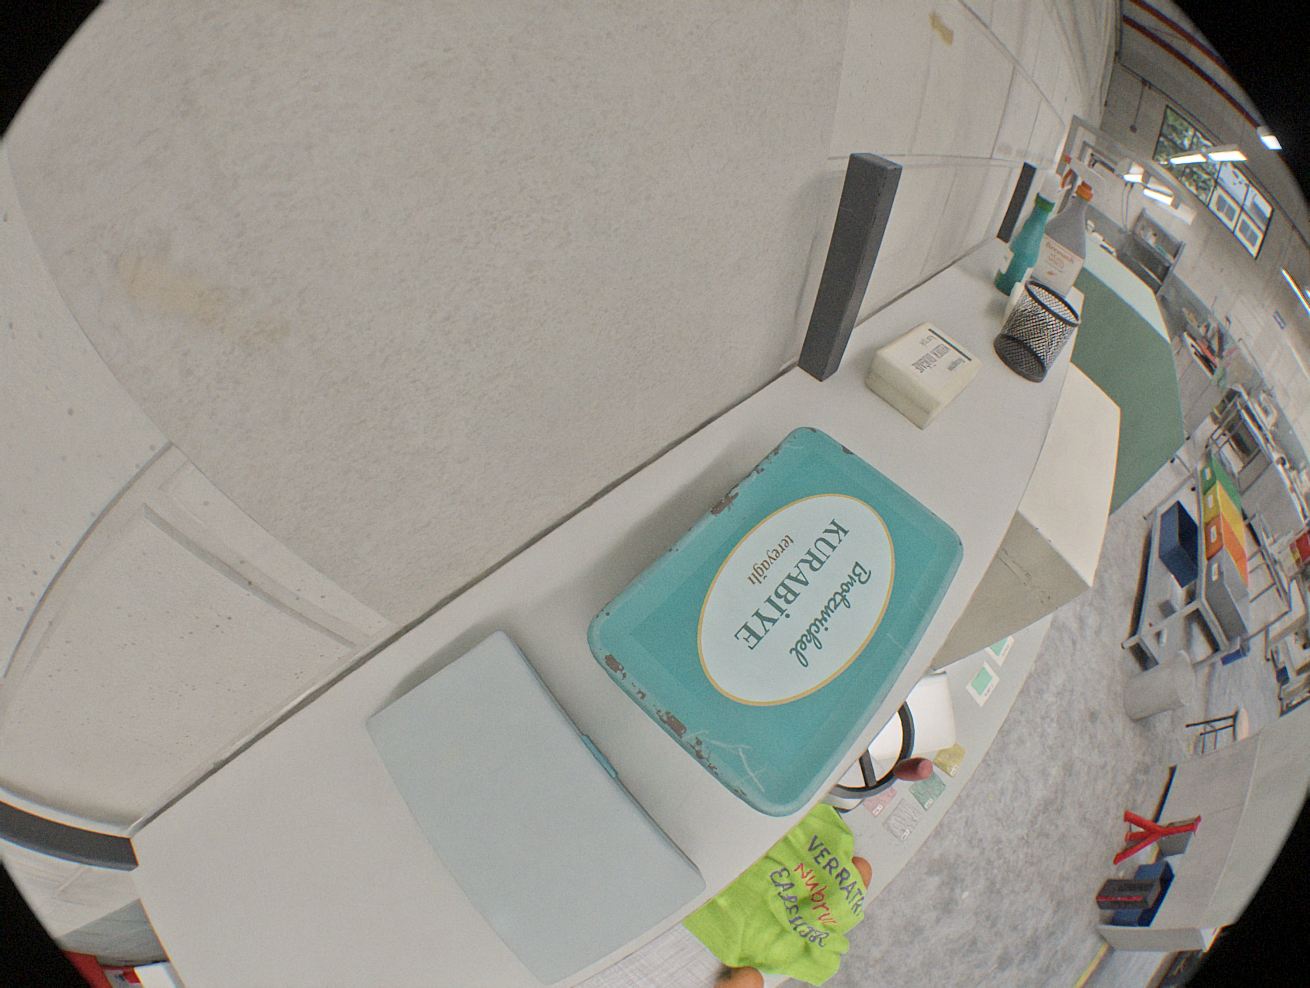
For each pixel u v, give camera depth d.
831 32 0.149
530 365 0.214
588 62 0.116
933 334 0.358
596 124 0.141
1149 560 1.506
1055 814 1.037
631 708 0.234
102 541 0.094
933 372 0.326
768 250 0.271
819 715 0.173
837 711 0.174
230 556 0.156
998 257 0.588
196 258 0.078
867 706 0.172
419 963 0.140
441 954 0.147
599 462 0.316
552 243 0.173
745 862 0.183
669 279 0.235
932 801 0.634
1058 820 1.015
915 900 0.995
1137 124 1.525
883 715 0.222
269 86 0.058
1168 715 1.074
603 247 0.191
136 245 0.058
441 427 0.202
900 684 0.231
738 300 0.291
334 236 0.111
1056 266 0.488
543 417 0.247
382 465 0.191
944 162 0.349
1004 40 0.214
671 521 0.299
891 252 0.409
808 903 0.526
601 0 0.095
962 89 0.257
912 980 0.775
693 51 0.132
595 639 0.195
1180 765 0.805
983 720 0.710
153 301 0.073
